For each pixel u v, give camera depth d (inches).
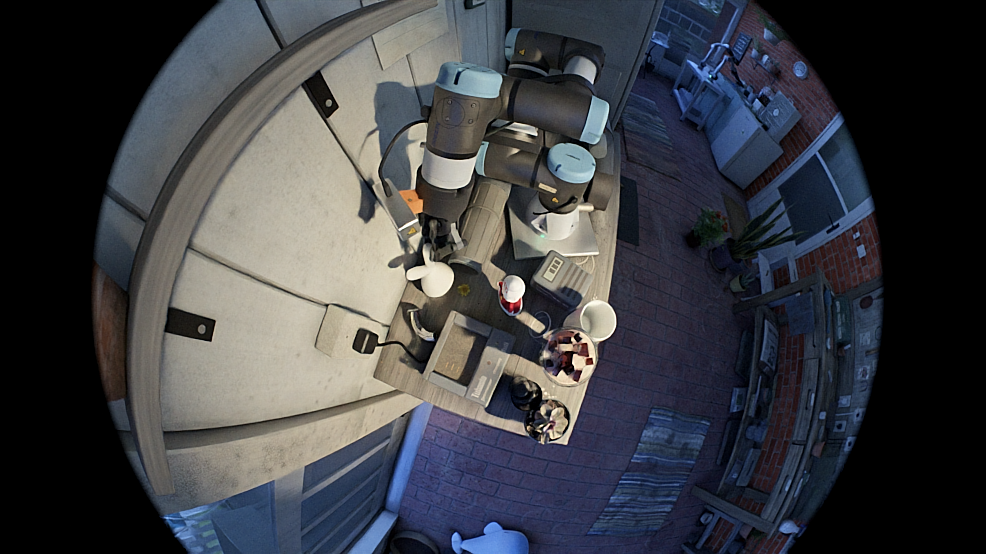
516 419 18.04
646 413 44.50
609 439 43.62
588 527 36.95
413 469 43.39
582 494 40.15
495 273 21.36
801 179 25.25
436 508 40.40
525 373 19.03
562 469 42.42
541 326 20.00
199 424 3.59
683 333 48.93
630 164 63.37
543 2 12.68
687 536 29.85
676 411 43.49
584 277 17.76
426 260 16.34
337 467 21.48
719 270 51.67
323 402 12.75
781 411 27.16
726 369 45.01
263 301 7.30
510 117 9.69
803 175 23.65
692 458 38.97
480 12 11.82
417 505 40.59
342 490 22.77
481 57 16.89
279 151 5.76
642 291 52.33
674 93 75.68
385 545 35.09
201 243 3.83
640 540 33.12
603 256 21.48
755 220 35.18
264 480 6.05
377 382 20.60
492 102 7.28
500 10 14.14
